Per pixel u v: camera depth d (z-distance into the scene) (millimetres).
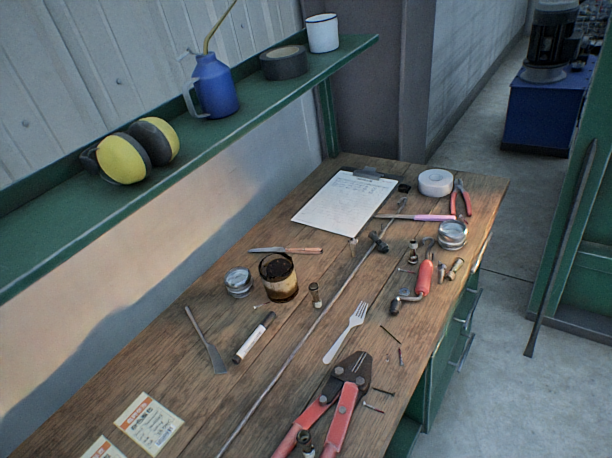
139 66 959
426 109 1567
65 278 922
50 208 647
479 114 3355
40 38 778
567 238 1362
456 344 1383
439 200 1148
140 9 912
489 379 1589
